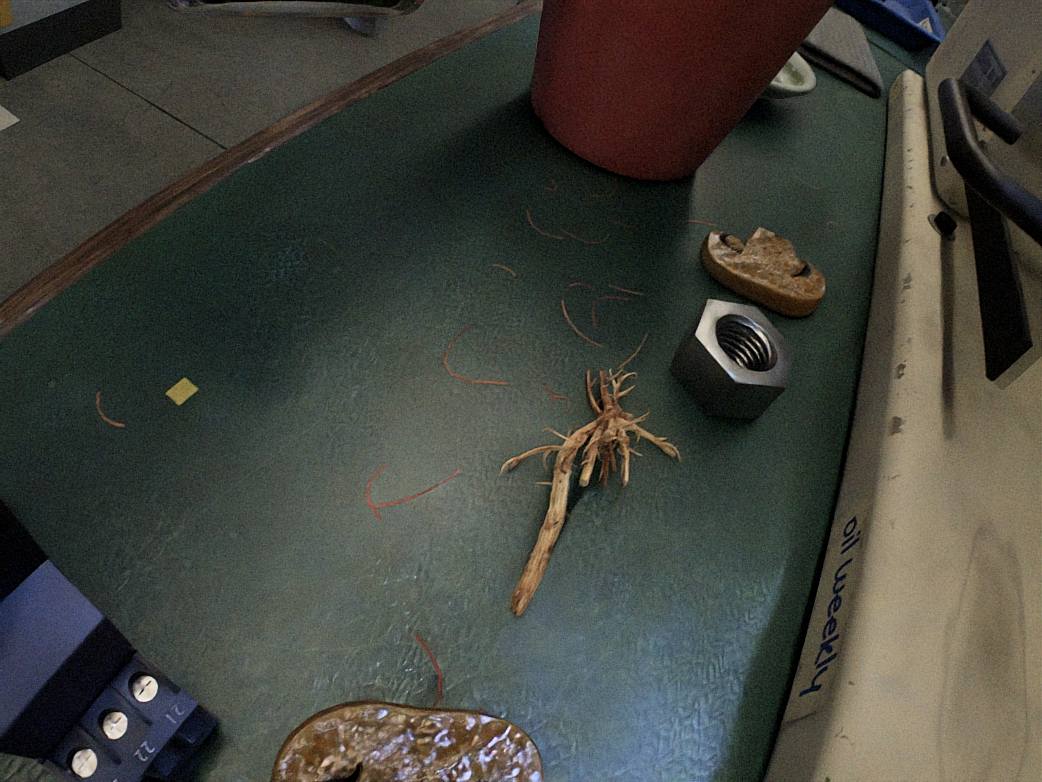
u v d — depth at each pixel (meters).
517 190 0.222
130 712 0.080
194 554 0.121
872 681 0.118
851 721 0.113
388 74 0.246
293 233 0.181
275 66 1.512
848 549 0.152
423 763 0.105
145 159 1.196
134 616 0.110
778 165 0.298
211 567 0.121
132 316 0.148
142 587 0.114
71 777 0.071
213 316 0.156
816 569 0.165
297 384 0.152
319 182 0.196
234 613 0.117
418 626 0.128
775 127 0.325
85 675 0.073
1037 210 0.145
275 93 1.443
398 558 0.135
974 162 0.150
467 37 0.284
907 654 0.124
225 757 0.101
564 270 0.205
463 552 0.140
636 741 0.126
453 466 0.152
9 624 0.064
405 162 0.214
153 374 0.141
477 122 0.241
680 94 0.209
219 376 0.147
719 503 0.169
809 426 0.197
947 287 0.225
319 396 0.152
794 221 0.269
